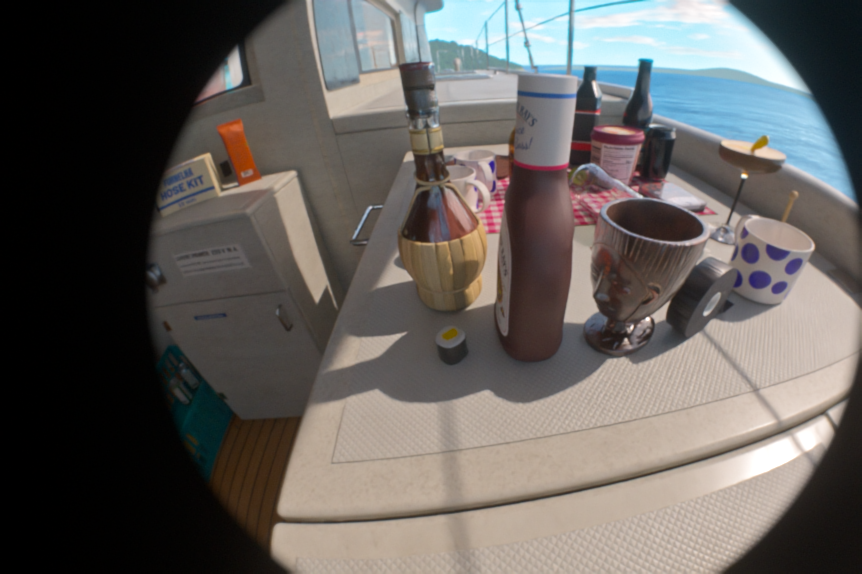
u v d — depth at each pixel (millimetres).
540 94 189
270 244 822
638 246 231
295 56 804
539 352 279
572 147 789
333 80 943
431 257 307
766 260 332
